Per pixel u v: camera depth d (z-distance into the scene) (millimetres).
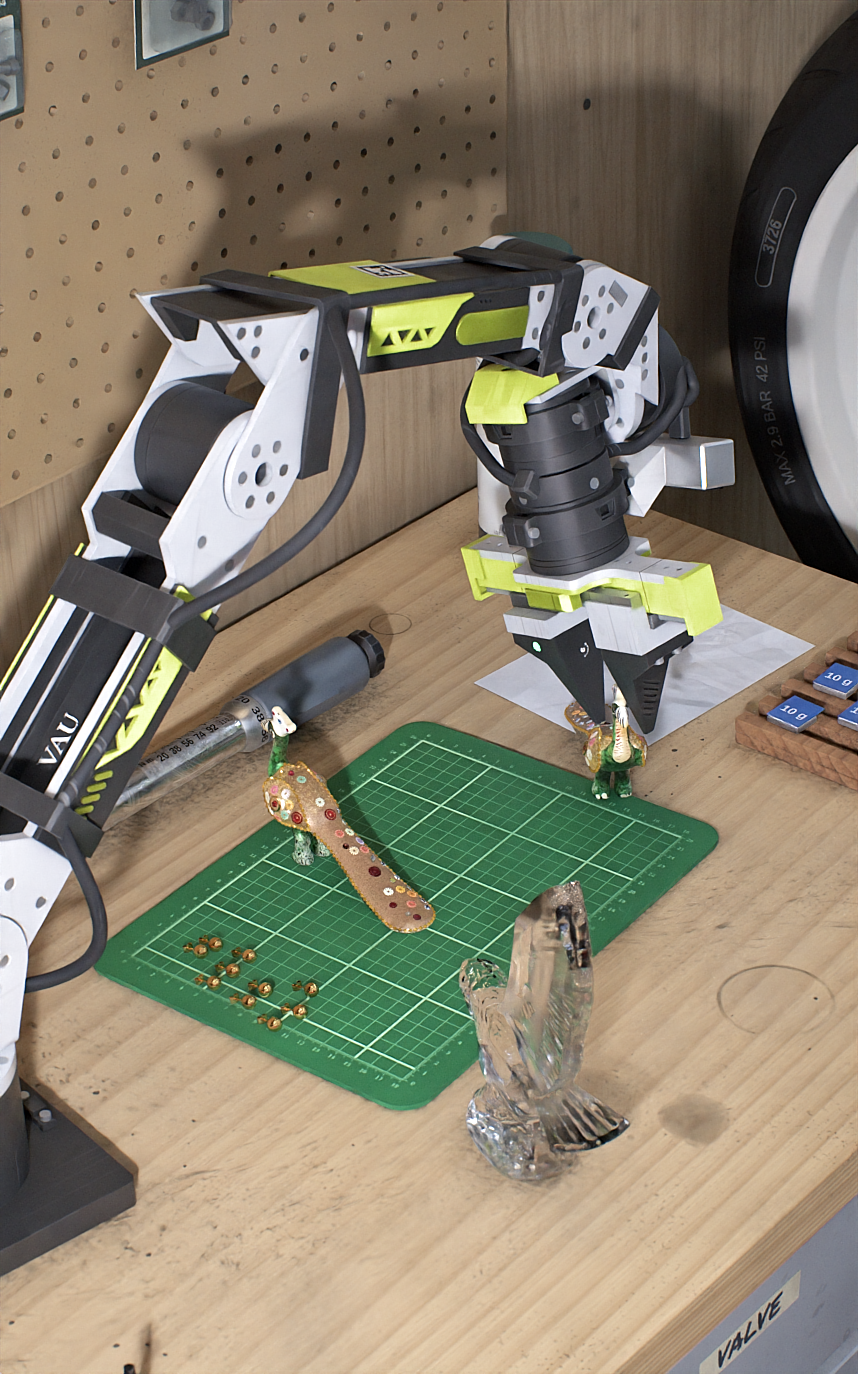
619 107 1976
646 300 1494
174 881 1562
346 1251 1300
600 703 1598
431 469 1941
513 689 1729
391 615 1812
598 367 1518
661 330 1552
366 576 1857
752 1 2064
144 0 1542
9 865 1262
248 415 1294
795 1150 1354
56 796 1270
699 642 1773
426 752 1664
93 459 1650
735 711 1702
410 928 1507
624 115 1984
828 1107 1381
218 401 1307
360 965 1486
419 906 1519
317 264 1750
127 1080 1412
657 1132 1368
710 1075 1405
